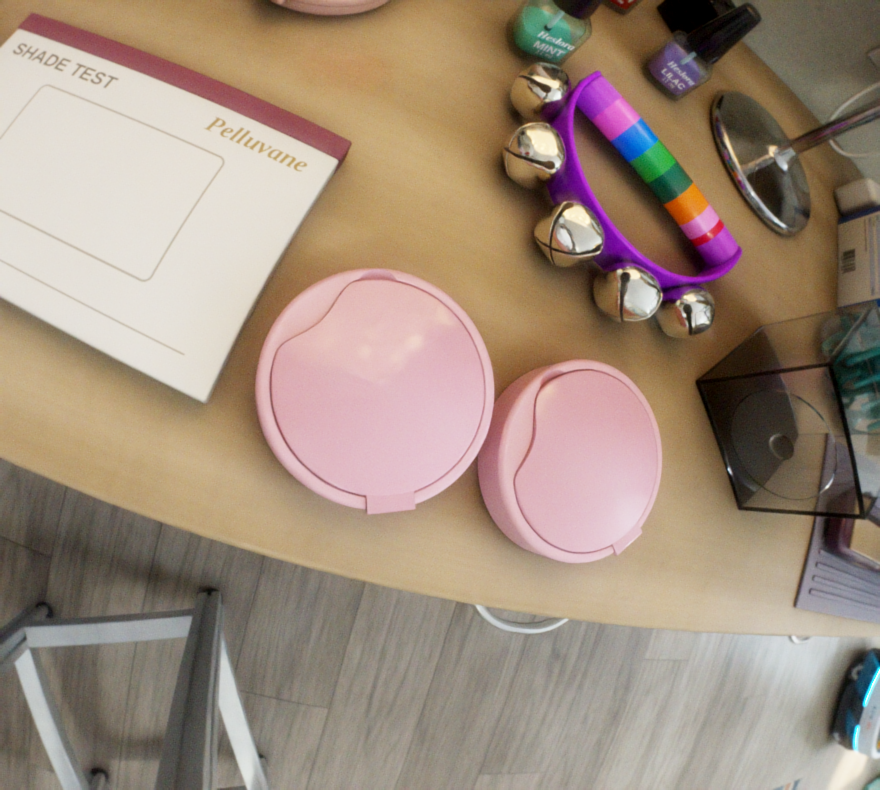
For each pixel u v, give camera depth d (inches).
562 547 6.82
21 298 4.70
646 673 45.77
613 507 7.08
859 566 11.60
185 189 5.55
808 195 11.25
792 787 58.90
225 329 5.70
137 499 5.54
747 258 10.14
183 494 5.77
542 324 7.81
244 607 32.85
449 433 6.26
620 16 9.55
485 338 7.43
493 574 7.22
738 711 51.98
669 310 8.09
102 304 5.13
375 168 6.98
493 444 6.81
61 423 5.21
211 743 14.57
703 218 8.39
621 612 8.07
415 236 7.14
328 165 6.27
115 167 5.20
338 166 6.54
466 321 6.54
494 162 7.74
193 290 5.57
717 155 10.18
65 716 26.46
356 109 6.92
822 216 12.23
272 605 33.61
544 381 7.04
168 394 5.78
